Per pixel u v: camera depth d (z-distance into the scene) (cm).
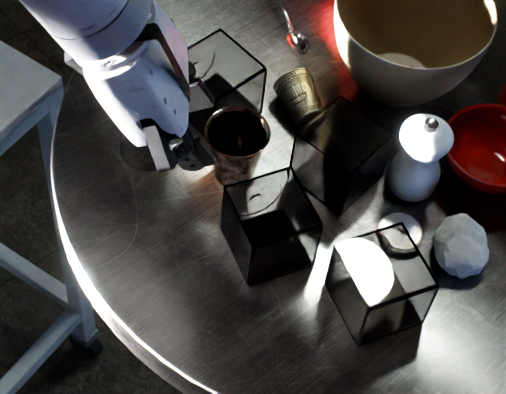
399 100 109.6
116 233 102.5
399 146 112.2
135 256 101.0
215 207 105.3
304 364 95.4
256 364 95.0
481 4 111.7
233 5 123.4
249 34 120.7
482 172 109.7
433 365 96.4
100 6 66.8
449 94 117.4
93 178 106.3
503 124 111.0
